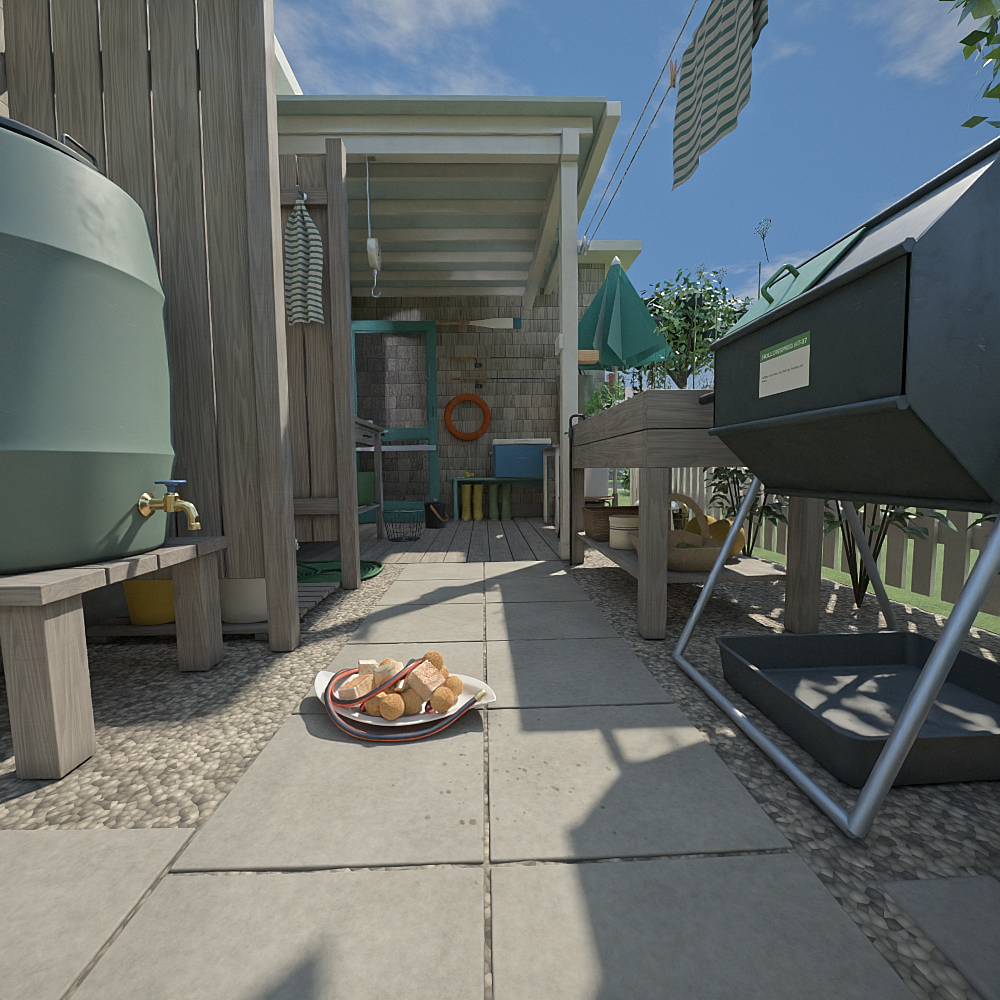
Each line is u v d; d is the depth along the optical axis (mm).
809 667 1157
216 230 1280
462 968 483
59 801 743
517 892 572
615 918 535
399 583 2157
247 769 818
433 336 4472
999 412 633
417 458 4573
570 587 2041
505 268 4352
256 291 1272
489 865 617
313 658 1317
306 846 645
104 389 898
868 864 604
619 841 648
